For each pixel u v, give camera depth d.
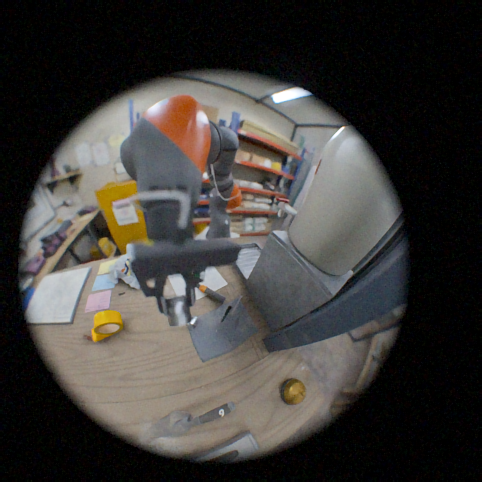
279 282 0.302
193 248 0.103
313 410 0.160
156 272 0.087
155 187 0.119
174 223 0.141
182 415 0.170
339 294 0.275
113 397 0.159
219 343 0.323
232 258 0.145
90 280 0.395
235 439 0.128
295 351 0.307
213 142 0.211
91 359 0.207
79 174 0.840
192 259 0.106
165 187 0.118
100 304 0.337
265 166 1.397
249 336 0.345
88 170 0.880
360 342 0.960
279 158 1.683
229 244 0.139
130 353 0.259
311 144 1.477
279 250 0.283
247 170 1.768
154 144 0.094
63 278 0.347
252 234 2.457
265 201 1.975
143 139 0.091
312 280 0.205
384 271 0.062
